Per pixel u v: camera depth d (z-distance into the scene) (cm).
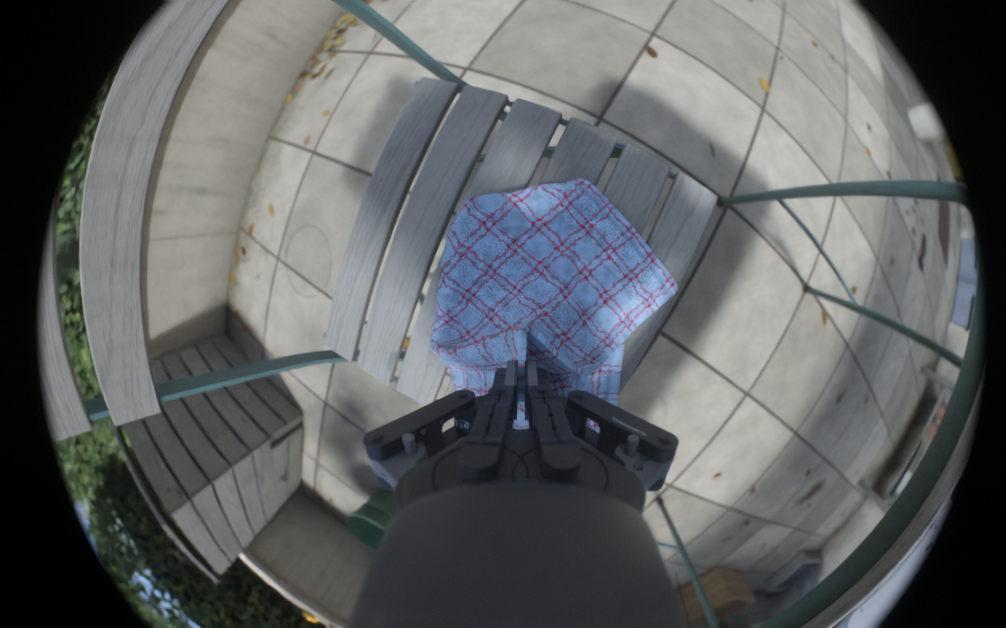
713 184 58.3
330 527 107.8
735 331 66.1
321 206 75.0
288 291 84.1
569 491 5.0
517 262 23.5
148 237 39.2
